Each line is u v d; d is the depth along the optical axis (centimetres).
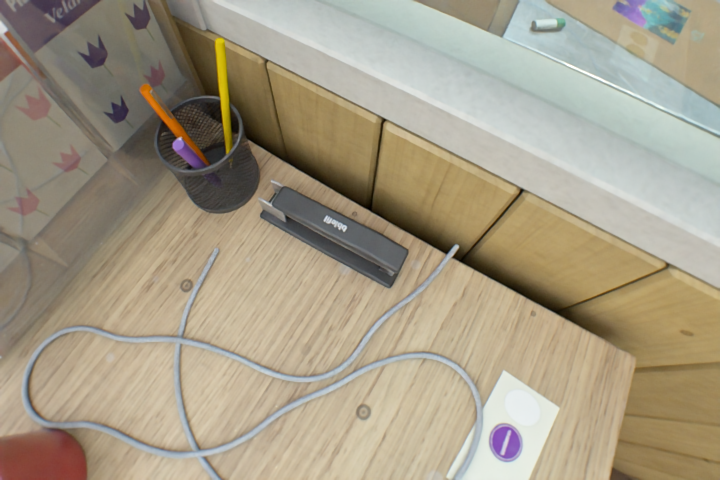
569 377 33.9
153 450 30.4
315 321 37.1
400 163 36.9
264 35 34.8
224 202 43.4
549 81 30.1
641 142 27.1
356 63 31.1
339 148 41.6
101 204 43.3
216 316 37.2
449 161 32.4
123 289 38.3
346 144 40.2
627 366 34.2
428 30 32.9
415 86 29.8
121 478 29.5
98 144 44.5
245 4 34.6
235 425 32.1
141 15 34.3
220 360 35.0
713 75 53.7
